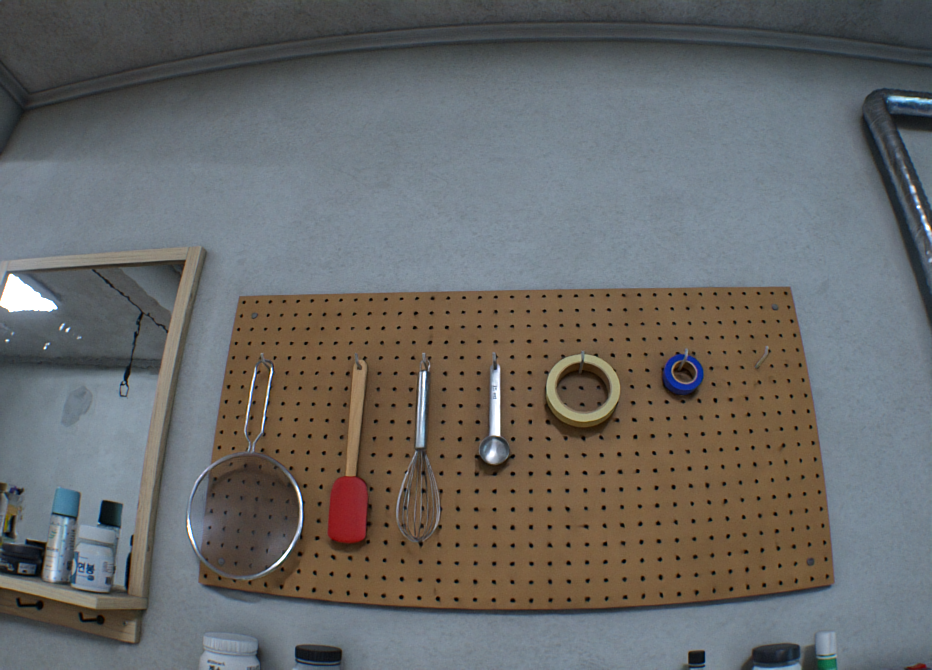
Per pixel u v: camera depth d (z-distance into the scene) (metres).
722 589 0.702
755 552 0.719
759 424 0.796
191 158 1.123
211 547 0.770
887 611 0.670
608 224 0.978
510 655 0.704
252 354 0.900
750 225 0.960
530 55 1.172
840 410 0.809
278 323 0.921
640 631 0.704
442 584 0.736
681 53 1.155
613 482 0.780
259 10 1.134
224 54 1.230
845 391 0.821
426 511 0.781
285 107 1.160
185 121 1.176
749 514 0.742
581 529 0.756
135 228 1.057
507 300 0.910
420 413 0.796
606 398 0.832
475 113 1.108
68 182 1.139
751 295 0.884
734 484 0.763
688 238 0.957
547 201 1.006
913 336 0.848
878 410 0.802
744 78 1.116
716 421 0.804
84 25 1.106
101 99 1.256
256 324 0.923
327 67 1.204
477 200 1.017
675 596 0.705
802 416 0.794
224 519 0.788
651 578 0.719
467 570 0.743
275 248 1.006
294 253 0.998
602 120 1.080
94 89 1.262
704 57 1.147
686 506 0.756
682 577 0.715
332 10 1.148
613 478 0.782
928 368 0.821
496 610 0.733
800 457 0.769
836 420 0.803
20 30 1.090
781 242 0.942
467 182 1.036
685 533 0.741
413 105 1.130
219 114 1.173
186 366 0.919
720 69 1.129
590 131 1.070
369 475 0.807
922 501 0.732
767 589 0.694
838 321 0.872
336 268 0.978
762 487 0.756
